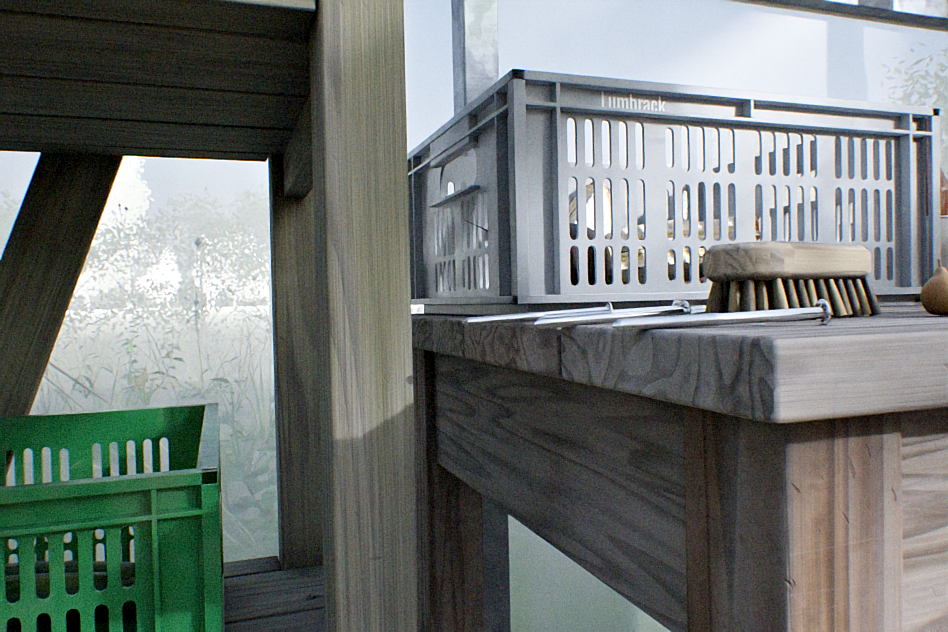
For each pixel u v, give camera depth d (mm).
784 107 567
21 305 669
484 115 557
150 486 390
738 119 542
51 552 382
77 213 683
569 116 504
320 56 360
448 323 531
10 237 665
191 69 444
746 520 276
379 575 372
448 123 614
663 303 538
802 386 224
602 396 398
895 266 609
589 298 501
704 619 302
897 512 276
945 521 299
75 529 386
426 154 713
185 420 664
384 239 370
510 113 485
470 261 597
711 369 247
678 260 536
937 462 297
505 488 540
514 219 484
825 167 582
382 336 371
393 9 371
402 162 373
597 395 403
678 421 332
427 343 587
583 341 334
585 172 509
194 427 666
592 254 553
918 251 617
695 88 528
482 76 924
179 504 403
